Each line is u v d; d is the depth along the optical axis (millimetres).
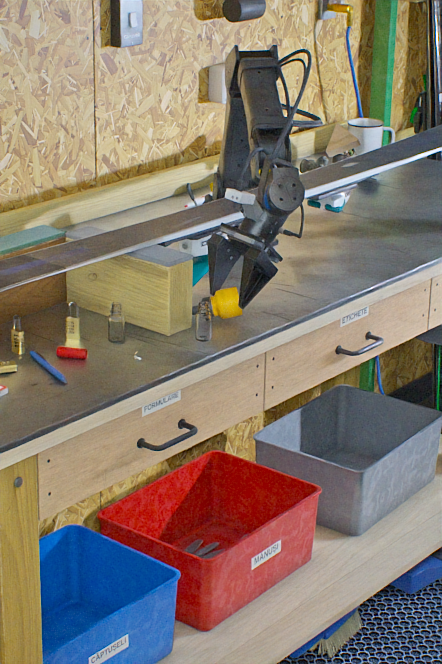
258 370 2390
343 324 2564
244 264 2316
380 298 2585
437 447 3334
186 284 2303
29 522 2035
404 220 2954
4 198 2775
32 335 2295
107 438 2125
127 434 2159
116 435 2140
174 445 2259
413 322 2763
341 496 3082
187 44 3084
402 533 3126
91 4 2831
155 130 3071
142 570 2689
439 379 3819
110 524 2811
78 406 2034
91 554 2777
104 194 2931
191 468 3059
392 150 2940
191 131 3166
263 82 2451
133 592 2721
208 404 2303
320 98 3520
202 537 3087
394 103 3789
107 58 2903
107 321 2362
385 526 3154
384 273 2625
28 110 2768
